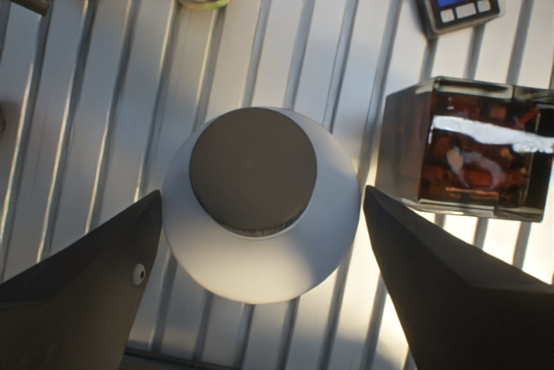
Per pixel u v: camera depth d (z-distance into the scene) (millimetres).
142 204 112
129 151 323
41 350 69
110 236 94
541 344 58
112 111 327
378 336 323
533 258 320
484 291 70
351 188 124
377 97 331
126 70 334
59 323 73
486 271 78
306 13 331
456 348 80
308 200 86
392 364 324
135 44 321
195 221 112
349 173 125
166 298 337
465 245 88
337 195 118
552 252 320
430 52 328
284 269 112
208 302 337
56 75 323
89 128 323
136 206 111
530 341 60
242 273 112
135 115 323
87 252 87
